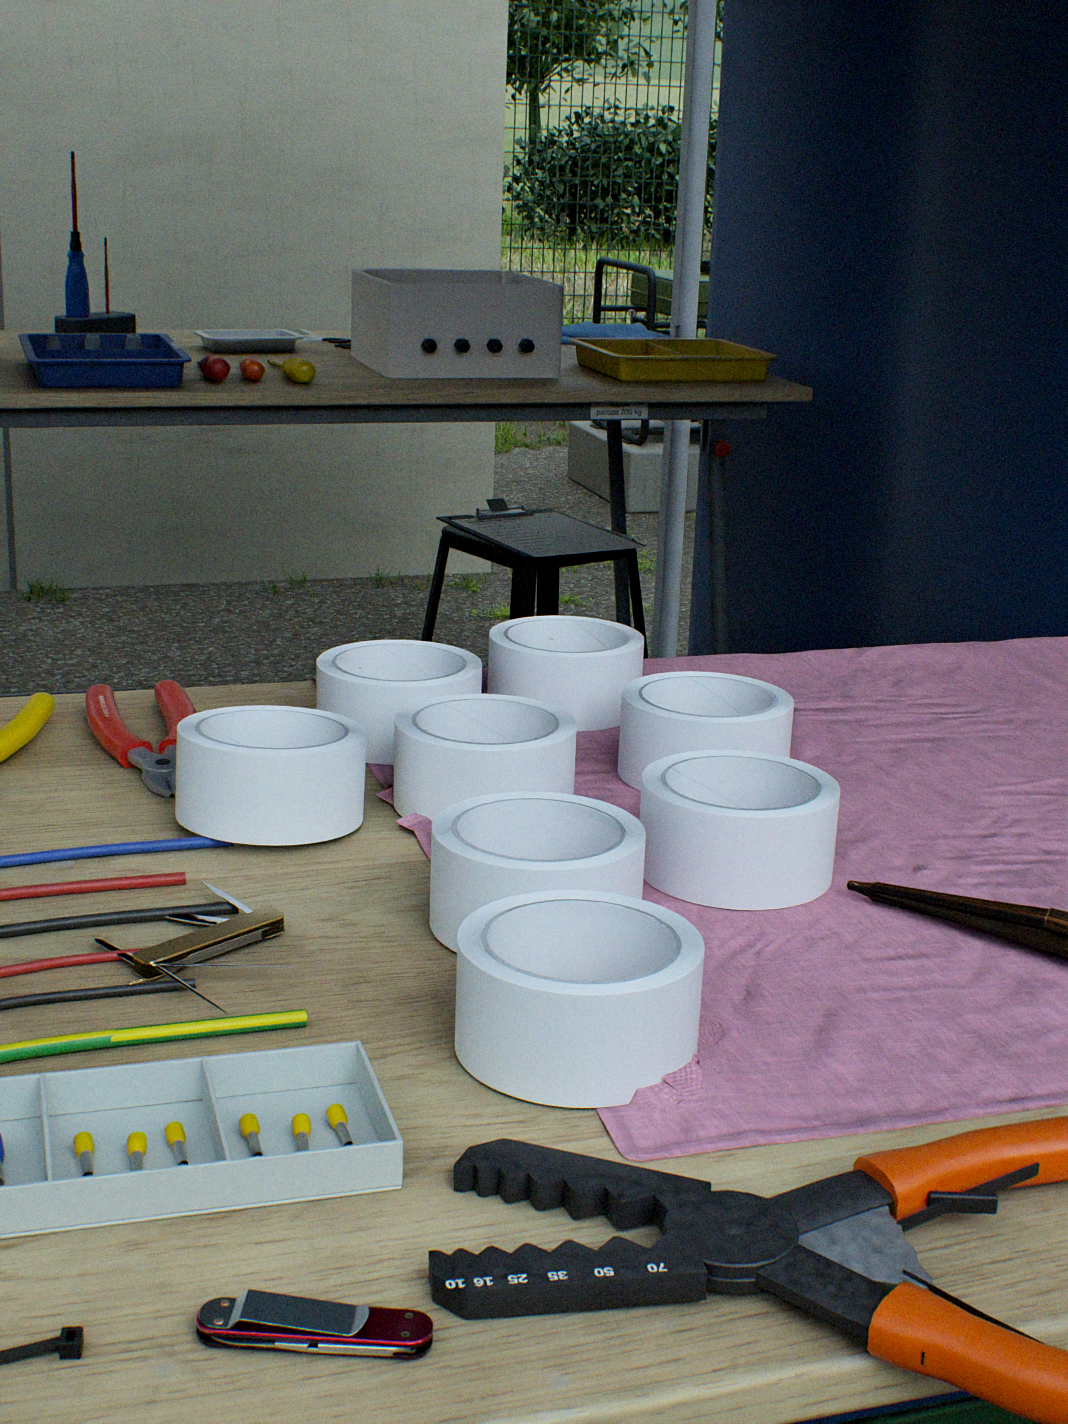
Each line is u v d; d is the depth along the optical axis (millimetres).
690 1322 585
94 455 4557
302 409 2570
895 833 1002
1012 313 2395
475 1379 554
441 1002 792
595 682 1141
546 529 3132
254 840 937
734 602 3369
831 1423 615
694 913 890
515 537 3062
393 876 922
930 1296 570
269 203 4499
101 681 3891
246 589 4689
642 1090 712
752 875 889
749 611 3308
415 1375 555
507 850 897
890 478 2845
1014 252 2377
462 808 877
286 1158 634
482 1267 590
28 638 4184
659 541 3654
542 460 6651
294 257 4557
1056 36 2253
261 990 796
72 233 2929
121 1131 678
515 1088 713
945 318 2573
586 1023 697
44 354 2590
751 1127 699
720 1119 702
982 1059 758
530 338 2736
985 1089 734
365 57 4461
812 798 908
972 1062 756
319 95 4456
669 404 2734
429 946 845
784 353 3075
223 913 868
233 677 3955
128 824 975
